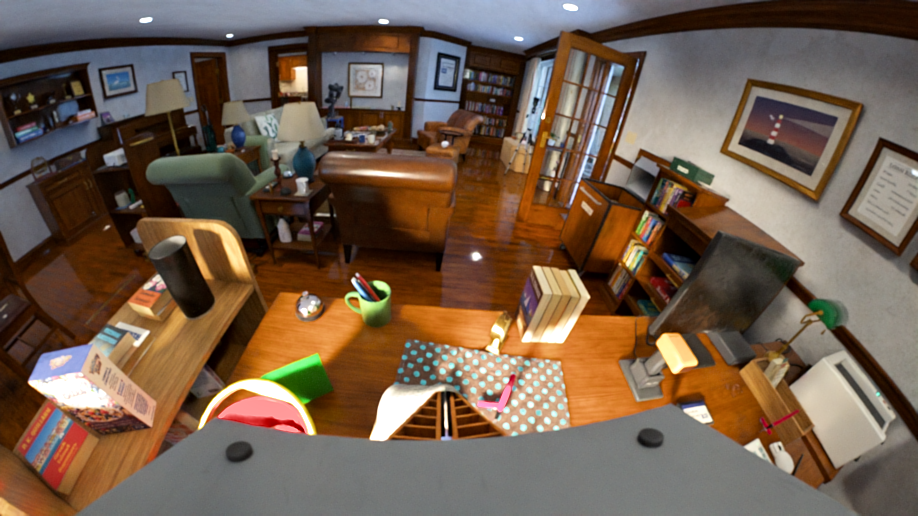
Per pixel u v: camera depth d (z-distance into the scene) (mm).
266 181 1779
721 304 563
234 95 4479
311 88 4412
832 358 457
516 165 4727
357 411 491
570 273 674
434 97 5185
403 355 614
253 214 1719
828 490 391
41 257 1227
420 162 1414
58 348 775
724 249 443
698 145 1438
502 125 6583
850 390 343
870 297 432
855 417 298
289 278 1813
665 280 1395
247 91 4486
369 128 3899
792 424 415
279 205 1597
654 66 1750
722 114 1196
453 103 5638
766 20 687
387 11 2949
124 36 1543
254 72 4260
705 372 652
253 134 2831
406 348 632
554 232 2979
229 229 556
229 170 1360
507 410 534
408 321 706
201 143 3938
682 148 1591
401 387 269
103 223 1939
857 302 489
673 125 1654
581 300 612
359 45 4079
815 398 454
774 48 719
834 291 601
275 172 1541
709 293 528
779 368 512
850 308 518
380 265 2086
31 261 1105
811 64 549
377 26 3834
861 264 479
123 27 1301
